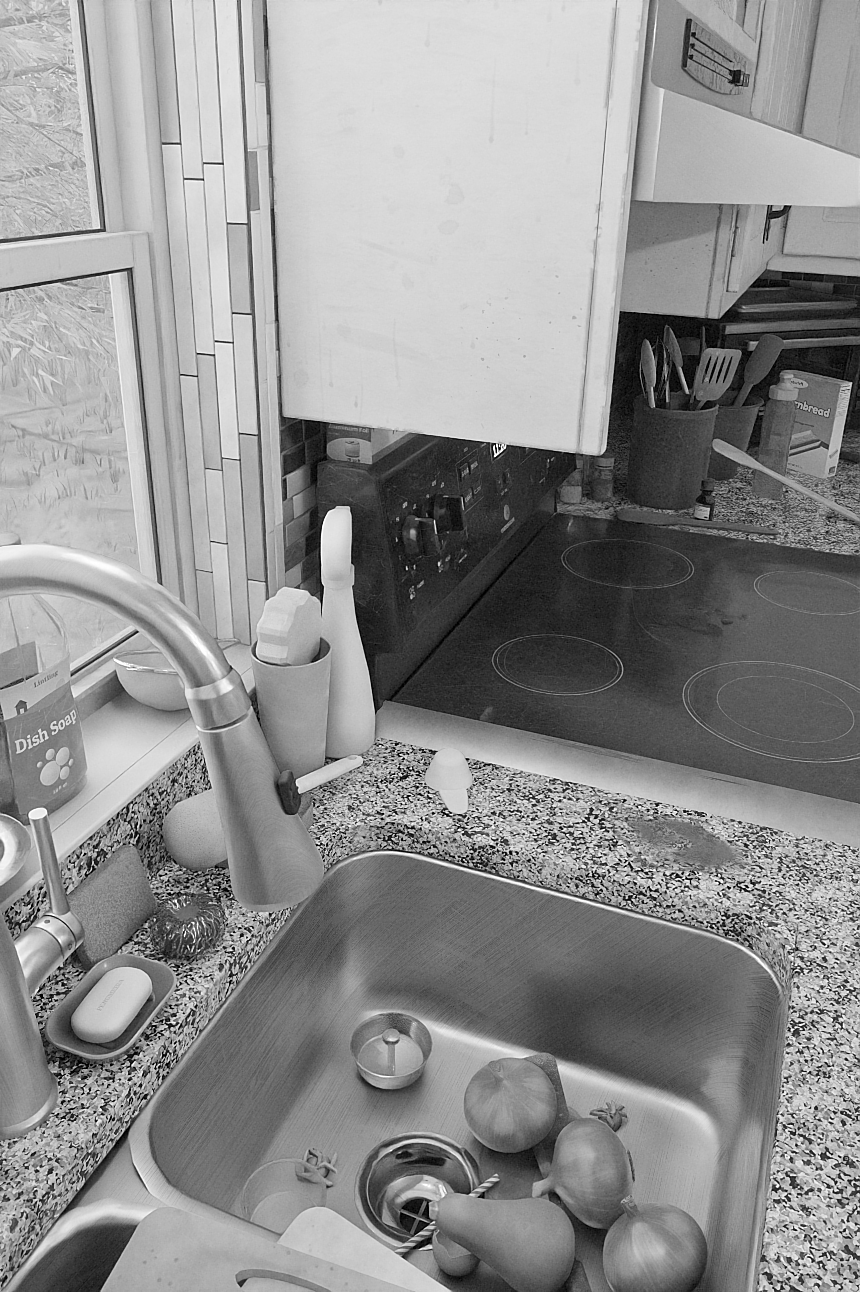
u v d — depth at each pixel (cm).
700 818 99.9
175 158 88.7
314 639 98.7
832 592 147.8
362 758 108.3
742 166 82.7
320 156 88.2
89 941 78.8
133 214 90.2
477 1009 103.2
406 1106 96.6
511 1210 79.9
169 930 79.7
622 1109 96.4
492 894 97.3
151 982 77.9
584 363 87.0
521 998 100.6
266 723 98.7
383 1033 98.8
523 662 125.8
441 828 97.6
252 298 91.7
